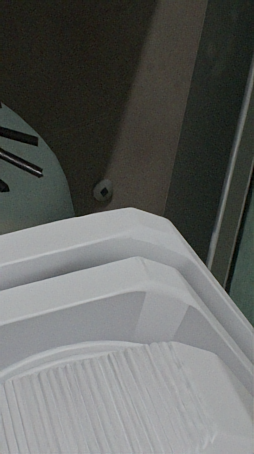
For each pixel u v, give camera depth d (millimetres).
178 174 558
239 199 522
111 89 538
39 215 387
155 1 528
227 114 516
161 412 131
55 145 541
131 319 153
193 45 543
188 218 549
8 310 151
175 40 539
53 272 158
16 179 396
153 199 570
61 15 516
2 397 138
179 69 546
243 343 168
